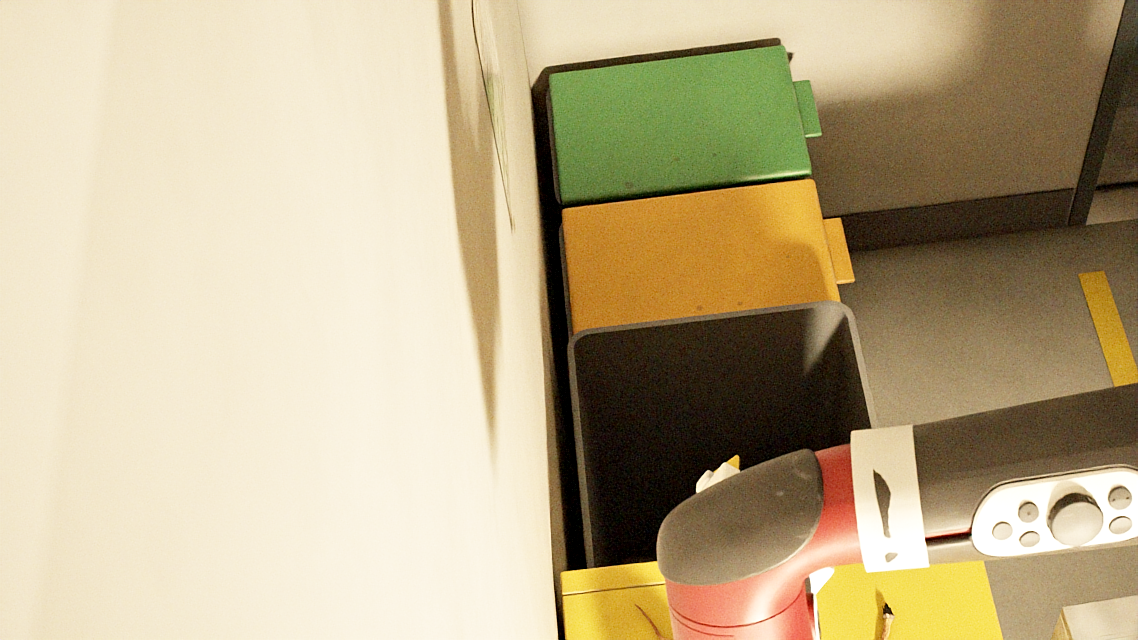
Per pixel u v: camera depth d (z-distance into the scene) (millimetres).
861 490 925
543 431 1883
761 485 945
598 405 2418
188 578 349
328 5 635
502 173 1638
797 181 2495
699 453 2548
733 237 2444
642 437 2499
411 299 791
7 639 192
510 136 1902
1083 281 3083
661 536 963
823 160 2954
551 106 2643
